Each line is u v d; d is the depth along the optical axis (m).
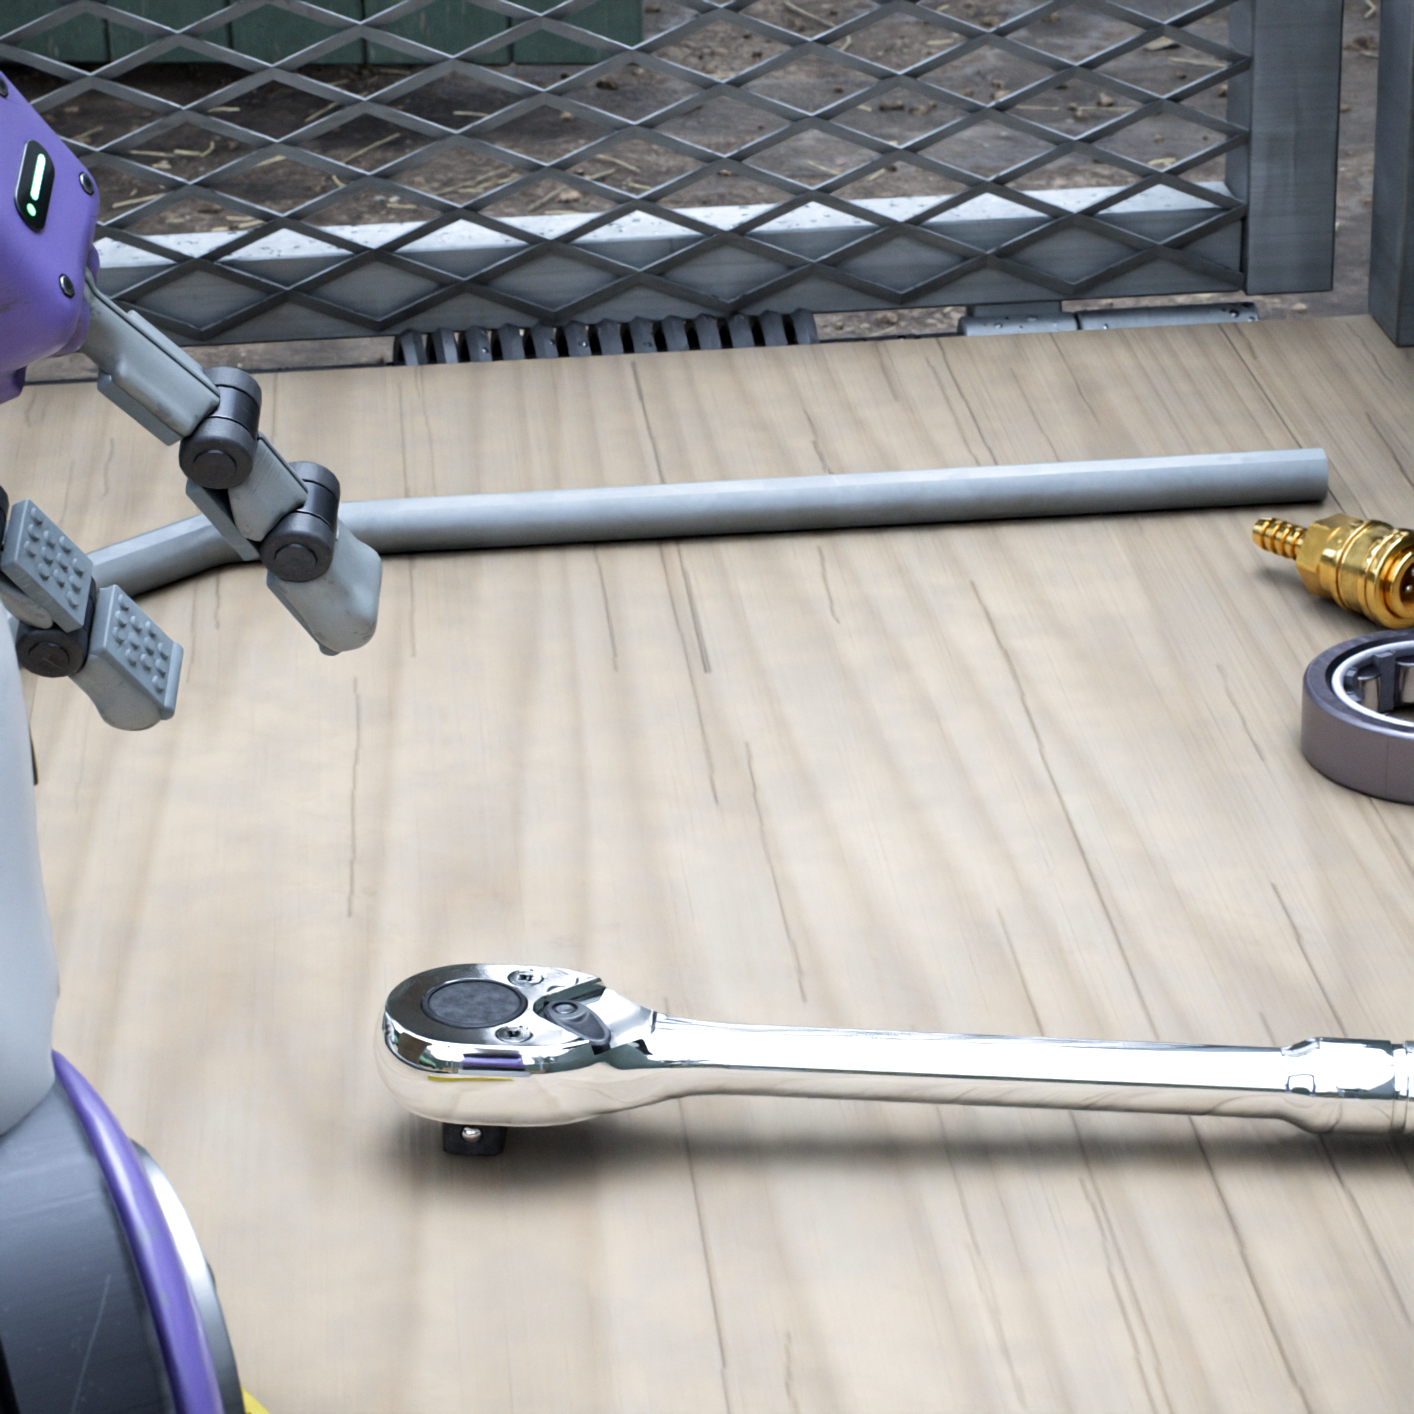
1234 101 1.331
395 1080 0.819
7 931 0.358
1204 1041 0.872
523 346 1.341
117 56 3.708
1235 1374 0.753
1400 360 1.285
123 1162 0.364
